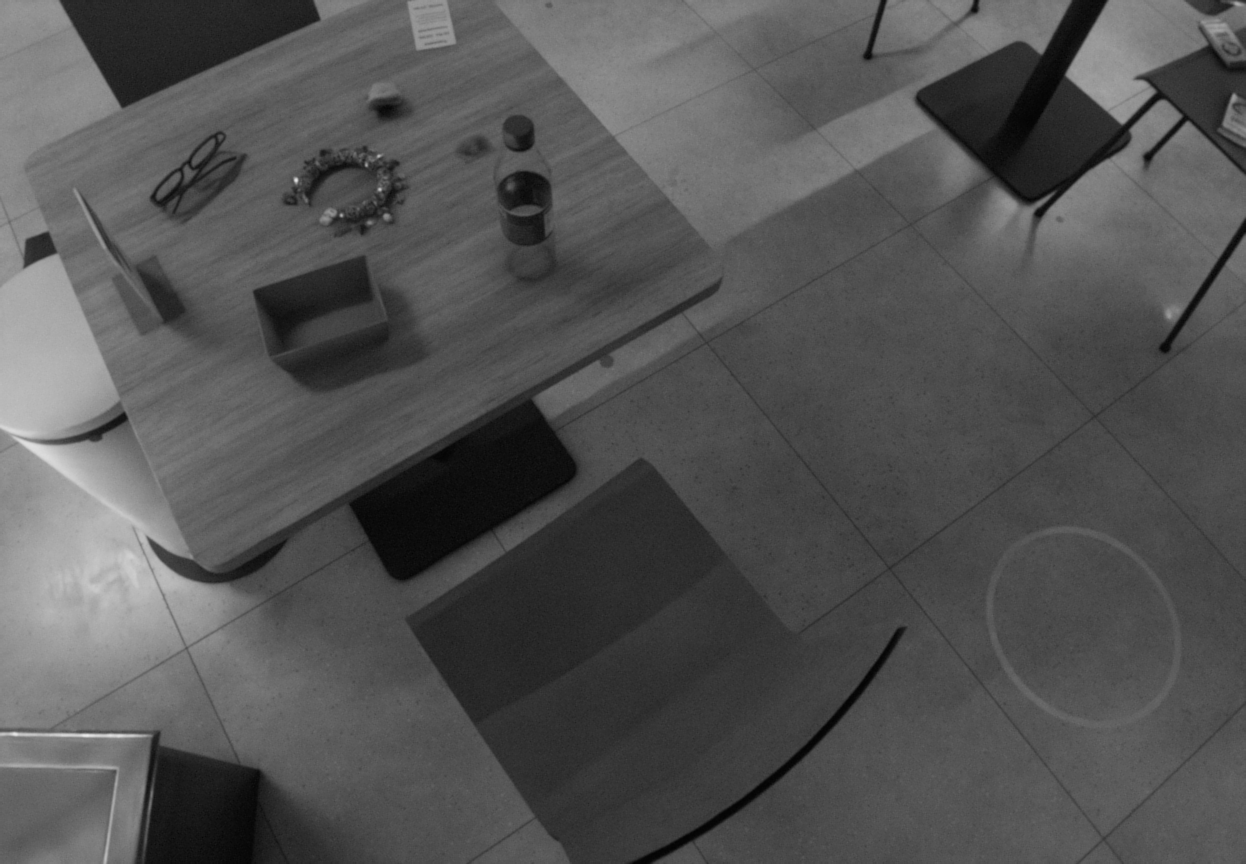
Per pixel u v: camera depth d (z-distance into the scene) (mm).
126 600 1627
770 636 1168
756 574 1678
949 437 1810
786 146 2140
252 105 1183
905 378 1867
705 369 1866
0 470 1734
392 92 1152
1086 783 1521
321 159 1120
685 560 1216
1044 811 1501
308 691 1566
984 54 2304
